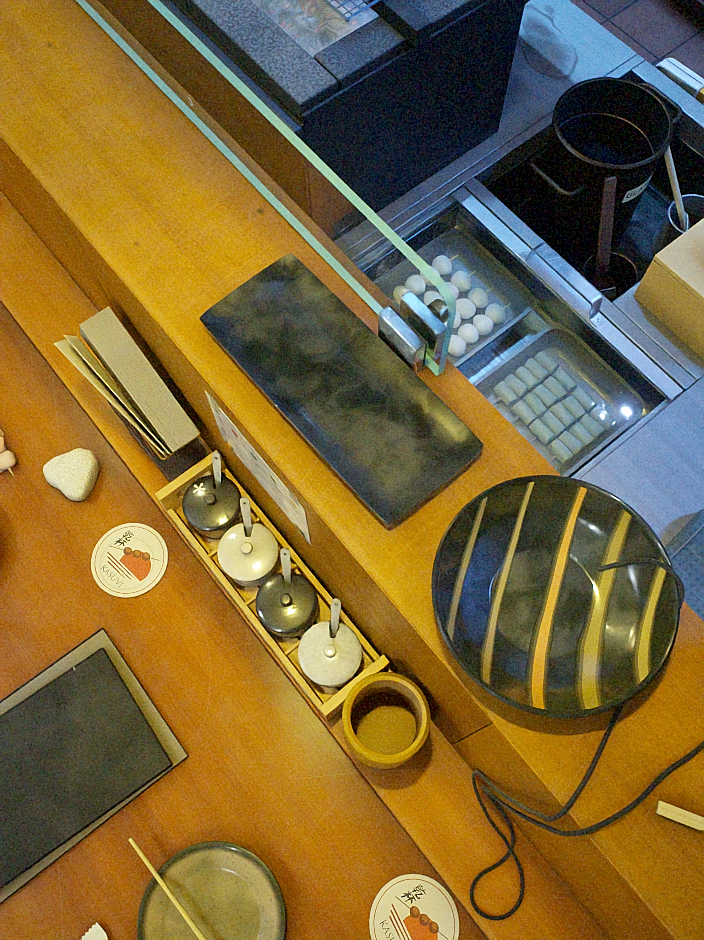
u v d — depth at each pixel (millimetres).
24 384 1107
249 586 950
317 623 942
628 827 600
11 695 949
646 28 2349
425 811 880
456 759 899
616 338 989
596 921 830
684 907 581
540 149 1149
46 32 902
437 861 862
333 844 894
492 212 1061
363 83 847
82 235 809
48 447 1072
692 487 916
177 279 781
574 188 1057
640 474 922
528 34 1172
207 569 981
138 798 913
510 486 650
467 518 646
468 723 723
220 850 877
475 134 1072
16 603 996
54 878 884
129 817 906
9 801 896
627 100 1075
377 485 689
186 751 931
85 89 871
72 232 854
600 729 626
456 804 882
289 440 718
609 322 997
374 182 1000
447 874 857
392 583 670
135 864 889
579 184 1047
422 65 889
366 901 873
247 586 950
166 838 898
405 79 888
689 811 604
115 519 1035
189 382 831
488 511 655
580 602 653
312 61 836
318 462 710
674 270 924
